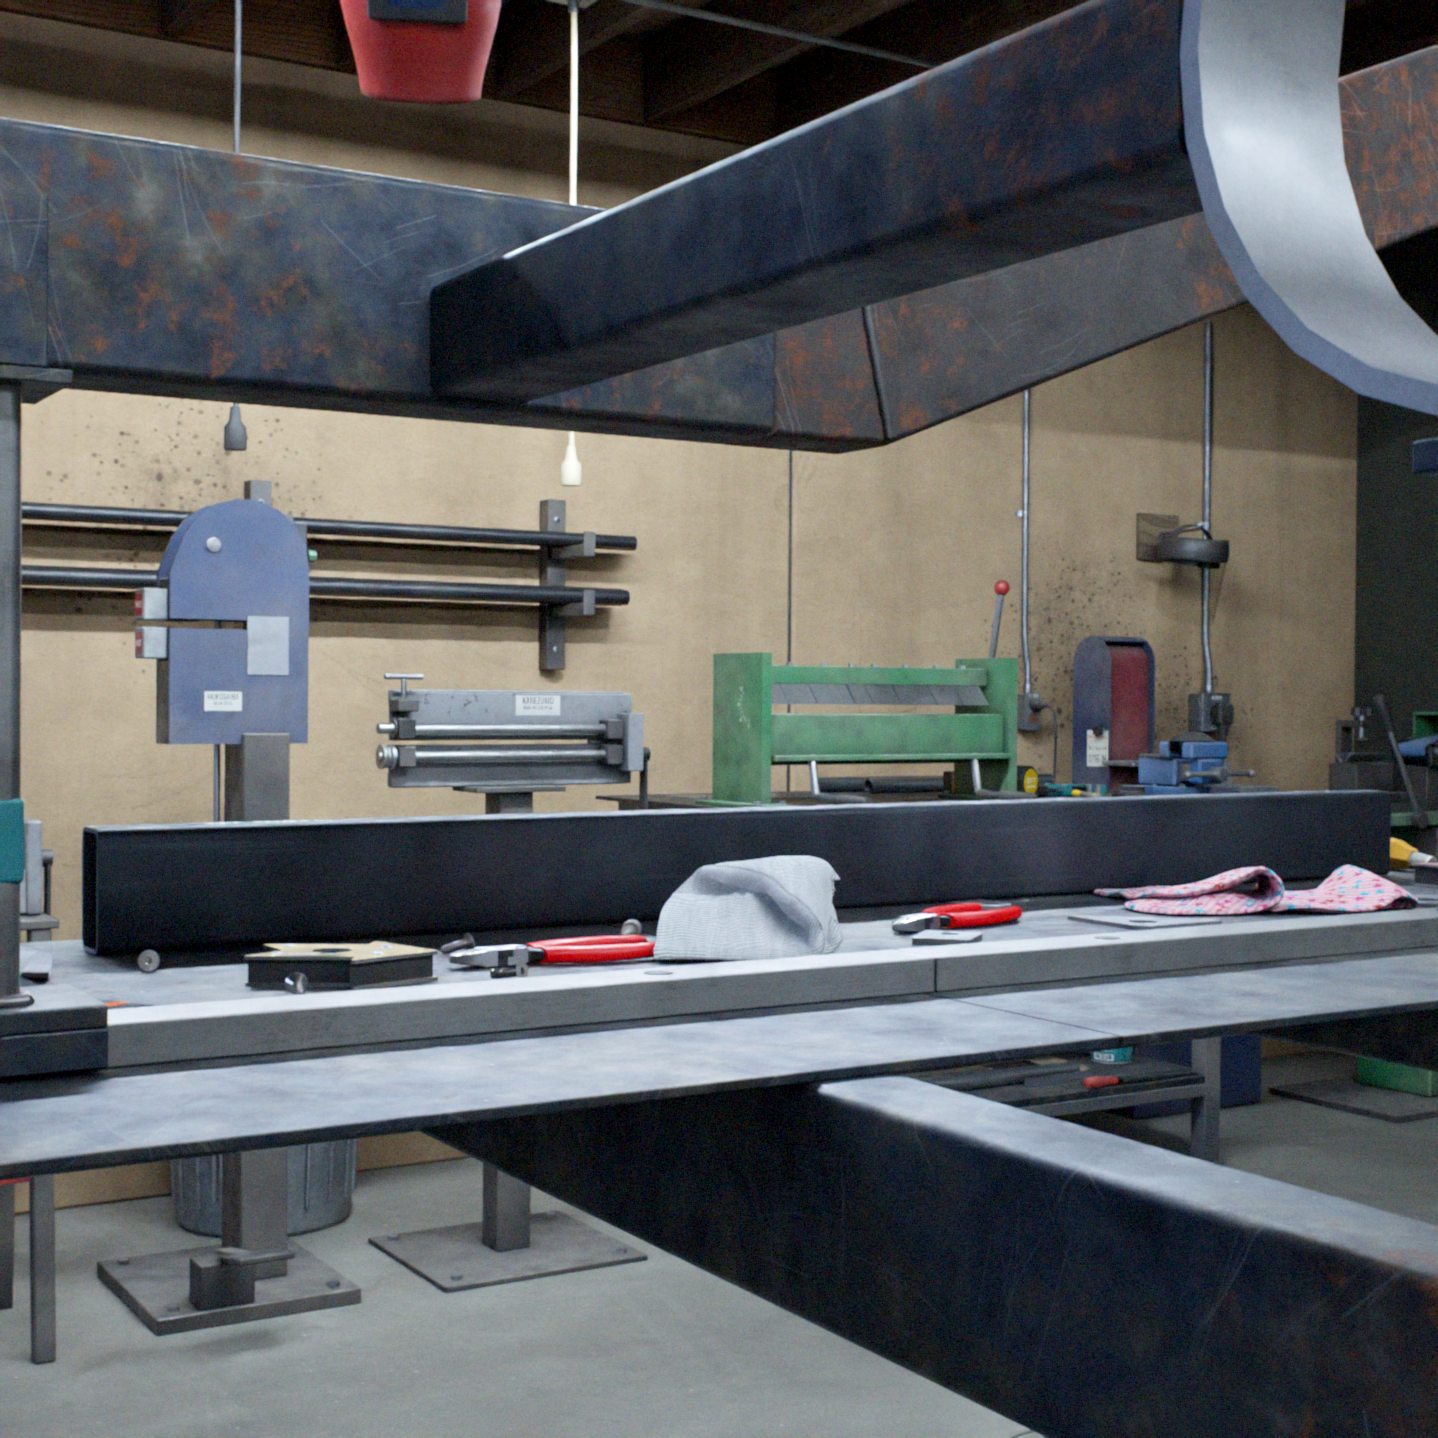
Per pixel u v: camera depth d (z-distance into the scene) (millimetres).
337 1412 3126
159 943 1202
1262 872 1465
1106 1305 677
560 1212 4301
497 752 3972
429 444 4765
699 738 5172
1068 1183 694
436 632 4780
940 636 5583
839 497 5396
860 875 1475
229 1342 3459
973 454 5637
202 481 4477
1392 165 1233
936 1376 758
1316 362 458
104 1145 691
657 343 762
